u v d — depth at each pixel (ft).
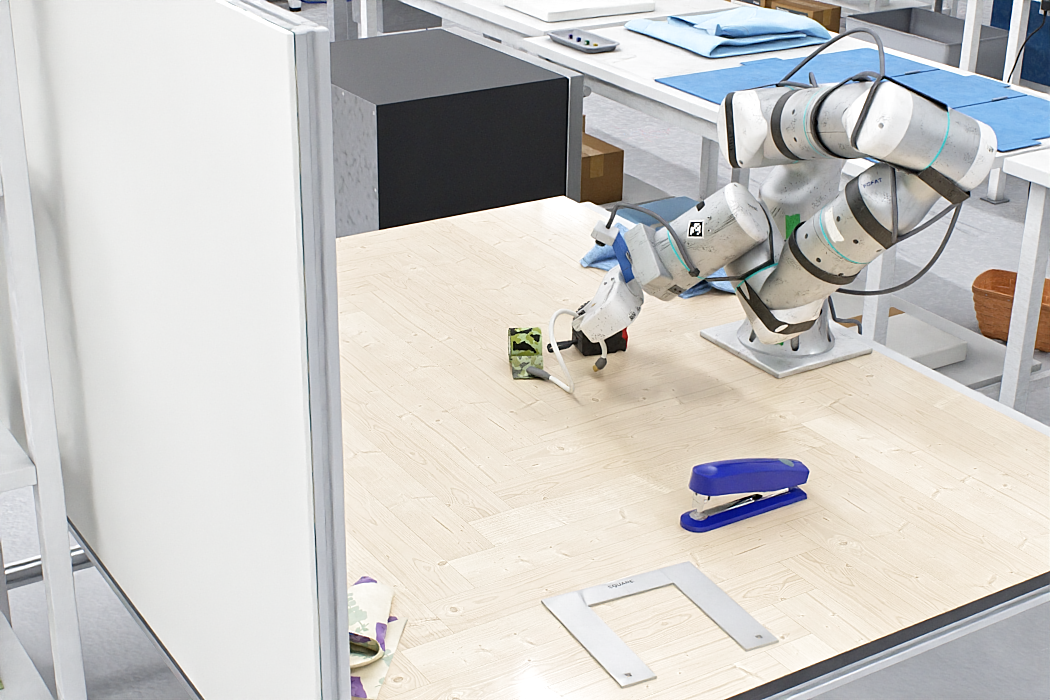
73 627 6.672
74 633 6.685
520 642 6.182
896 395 8.259
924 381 8.420
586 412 8.023
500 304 9.300
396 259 9.942
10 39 5.704
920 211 7.231
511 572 6.643
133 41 5.025
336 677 4.882
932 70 13.418
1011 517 7.124
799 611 6.409
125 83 5.172
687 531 6.970
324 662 4.808
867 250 7.405
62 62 5.707
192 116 4.721
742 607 6.429
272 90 4.188
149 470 5.820
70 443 6.705
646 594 6.506
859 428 7.906
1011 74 17.755
